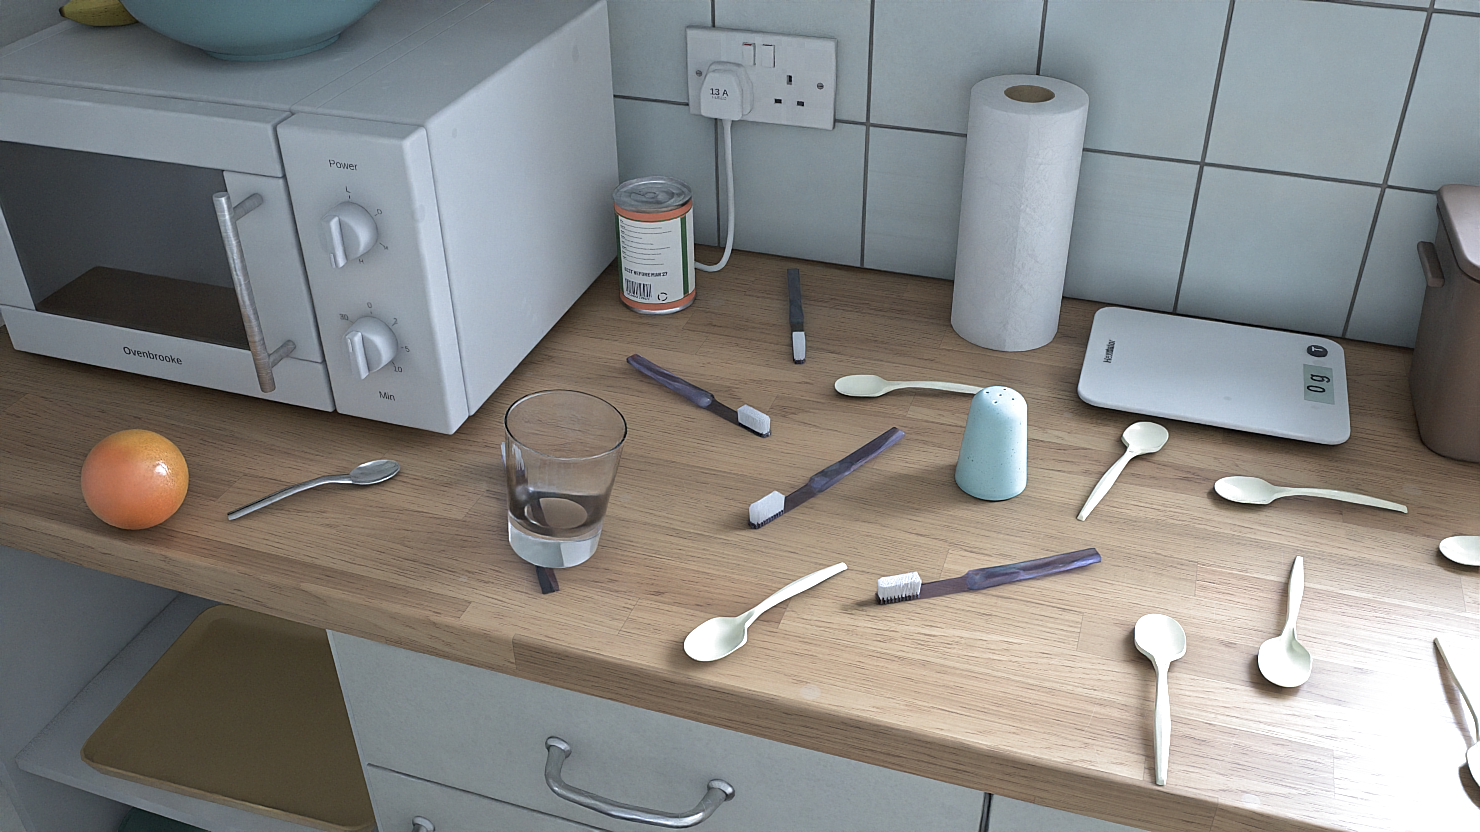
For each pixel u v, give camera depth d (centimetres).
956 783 82.9
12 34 121.1
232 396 114.8
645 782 96.6
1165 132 115.9
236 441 109.1
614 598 92.5
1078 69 115.4
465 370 106.9
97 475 94.8
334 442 108.8
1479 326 97.4
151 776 131.3
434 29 113.0
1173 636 88.1
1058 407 112.0
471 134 101.0
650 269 123.2
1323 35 107.3
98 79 104.1
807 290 129.7
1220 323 120.0
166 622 150.9
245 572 95.2
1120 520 99.2
